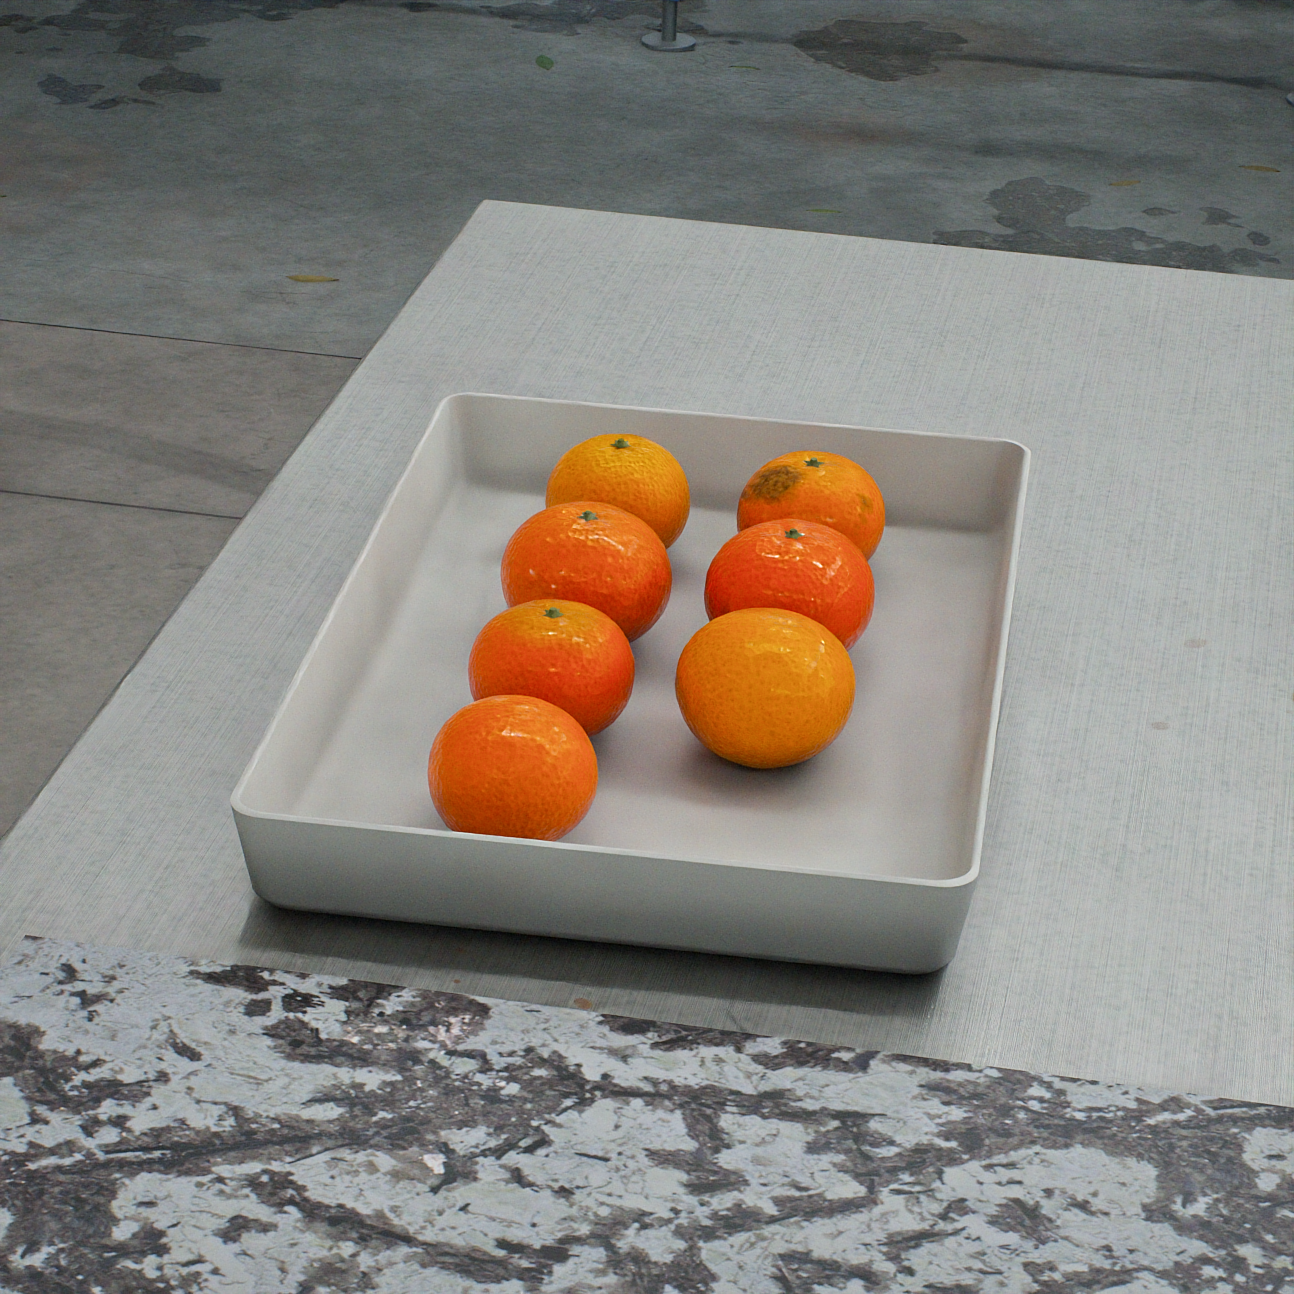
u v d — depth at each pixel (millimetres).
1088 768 1233
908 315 1627
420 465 1362
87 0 5129
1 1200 978
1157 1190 1002
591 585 1260
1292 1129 1033
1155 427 1516
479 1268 958
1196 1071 1061
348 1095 1031
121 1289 943
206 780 1202
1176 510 1437
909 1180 1002
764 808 1192
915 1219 985
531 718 1142
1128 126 4772
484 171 4504
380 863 1104
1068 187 4532
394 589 1314
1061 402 1538
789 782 1210
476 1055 1052
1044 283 1672
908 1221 984
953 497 1403
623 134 4661
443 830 1171
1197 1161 1016
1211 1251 977
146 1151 1001
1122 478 1465
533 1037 1062
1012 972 1109
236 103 4719
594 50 4998
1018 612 1345
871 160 4601
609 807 1189
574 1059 1052
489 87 4824
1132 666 1307
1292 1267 972
